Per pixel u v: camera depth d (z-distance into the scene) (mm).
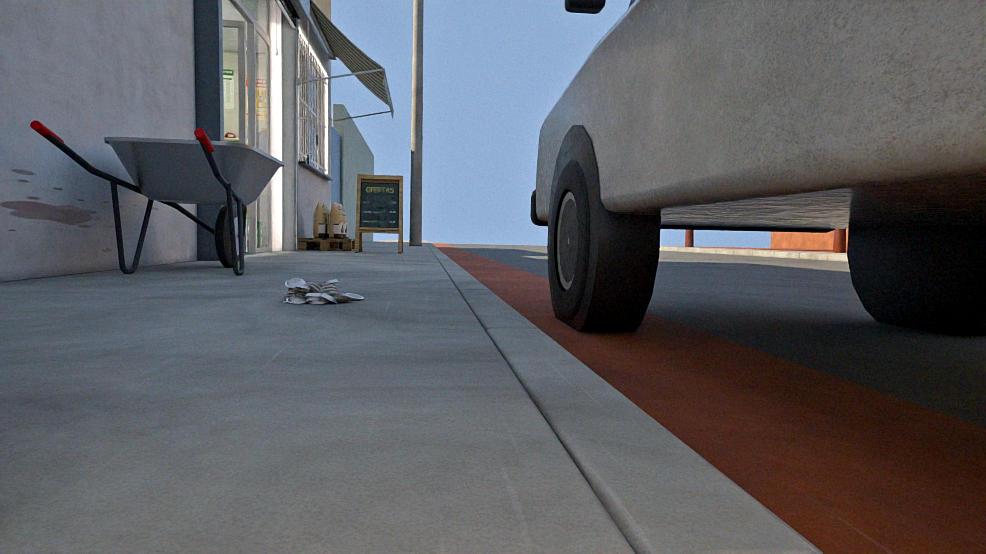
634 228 1995
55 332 1168
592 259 2048
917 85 728
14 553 379
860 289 2862
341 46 8199
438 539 402
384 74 7346
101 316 1391
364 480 495
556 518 436
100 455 541
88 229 2760
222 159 2659
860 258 2865
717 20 1219
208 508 441
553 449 577
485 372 898
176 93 3713
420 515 436
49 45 2470
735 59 1146
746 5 1112
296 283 1739
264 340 1125
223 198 2778
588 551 391
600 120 2003
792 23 973
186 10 3861
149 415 659
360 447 571
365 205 6751
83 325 1258
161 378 823
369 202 6763
